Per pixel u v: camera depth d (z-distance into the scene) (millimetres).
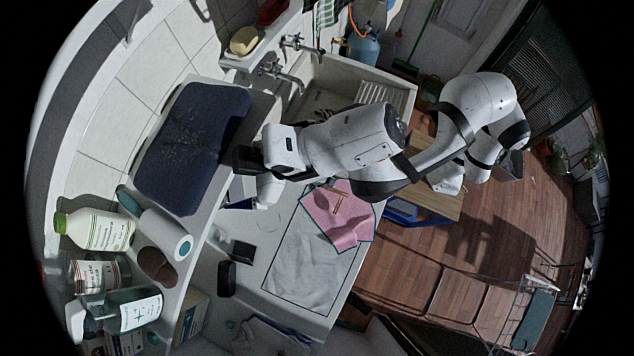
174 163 322
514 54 858
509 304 1440
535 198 1698
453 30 1191
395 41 1537
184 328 528
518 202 1690
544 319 547
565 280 1016
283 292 718
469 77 310
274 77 736
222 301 705
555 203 1678
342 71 1065
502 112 305
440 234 1637
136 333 269
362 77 1047
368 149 277
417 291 1534
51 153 137
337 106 1252
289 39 817
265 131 293
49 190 143
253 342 626
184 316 518
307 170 318
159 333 295
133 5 171
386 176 366
